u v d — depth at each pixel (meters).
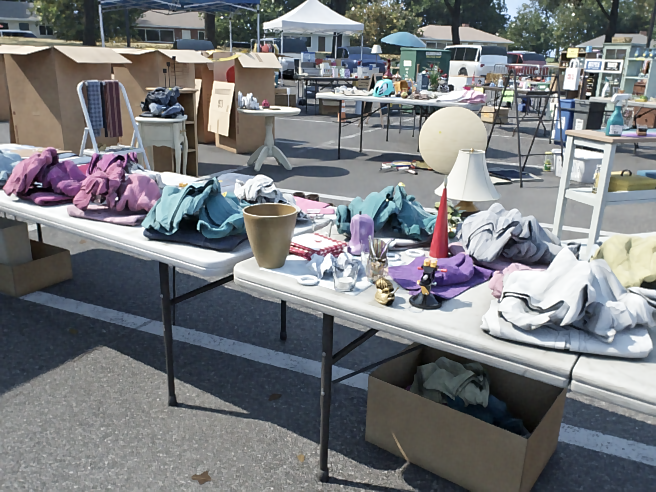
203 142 7.777
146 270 3.254
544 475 1.741
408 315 1.339
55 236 3.785
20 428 1.878
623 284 1.408
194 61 5.673
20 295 2.862
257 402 2.059
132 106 5.745
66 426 1.895
